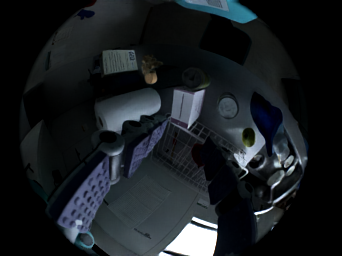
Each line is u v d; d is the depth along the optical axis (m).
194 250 0.167
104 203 0.317
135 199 0.352
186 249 0.188
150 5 0.467
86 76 0.822
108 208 0.303
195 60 0.279
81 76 0.751
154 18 0.739
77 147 0.511
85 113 0.826
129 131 0.050
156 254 0.119
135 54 0.408
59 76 0.429
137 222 0.258
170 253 0.154
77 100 0.883
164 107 0.468
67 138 0.522
